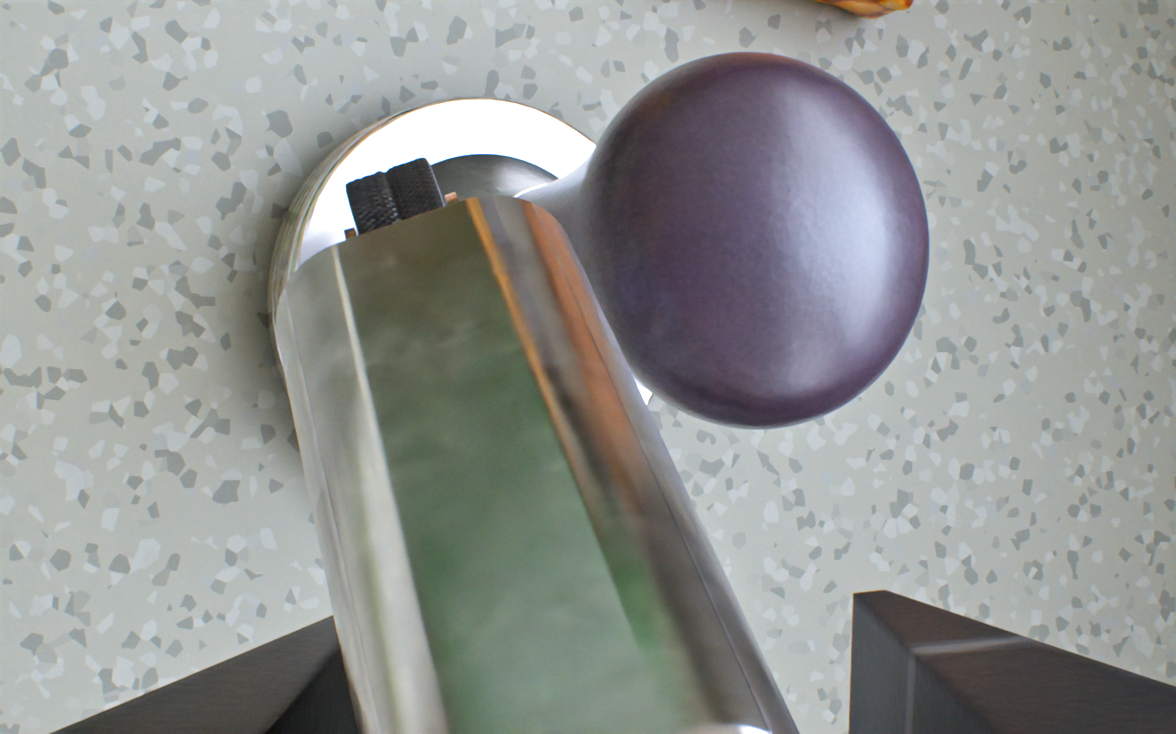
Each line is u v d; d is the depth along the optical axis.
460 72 0.308
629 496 0.068
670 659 0.061
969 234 0.345
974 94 0.348
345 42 0.300
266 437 0.292
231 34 0.293
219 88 0.292
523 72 0.312
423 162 0.097
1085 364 0.354
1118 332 0.358
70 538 0.279
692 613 0.063
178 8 0.290
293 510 0.293
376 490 0.071
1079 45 0.358
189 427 0.287
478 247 0.082
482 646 0.063
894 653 0.087
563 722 0.059
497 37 0.311
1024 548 0.346
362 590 0.068
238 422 0.290
